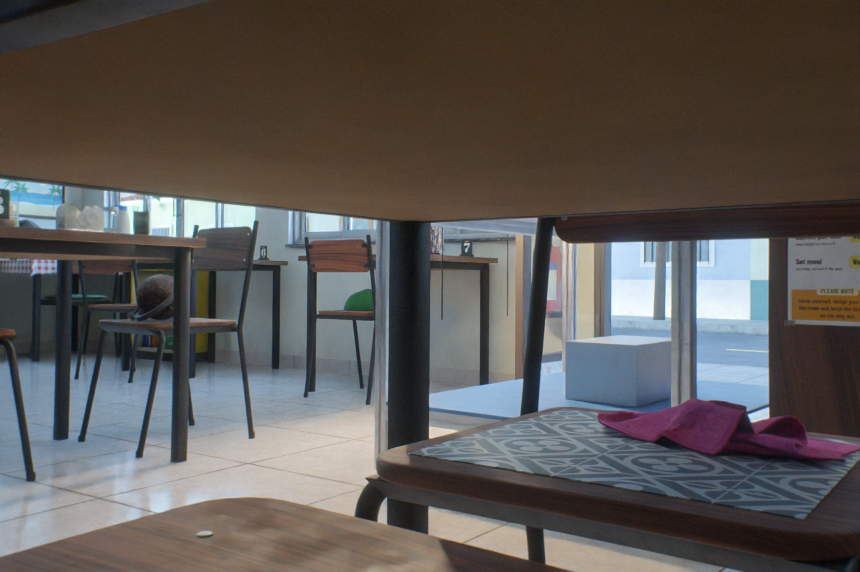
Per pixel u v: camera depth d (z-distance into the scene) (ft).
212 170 1.875
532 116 1.239
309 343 14.804
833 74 1.008
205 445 9.999
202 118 1.281
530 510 2.051
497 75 0.998
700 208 2.695
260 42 0.873
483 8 0.759
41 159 1.756
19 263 20.455
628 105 1.164
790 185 2.106
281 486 8.007
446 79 1.018
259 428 11.136
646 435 2.614
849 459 2.393
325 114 1.235
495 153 1.590
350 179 2.006
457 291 16.144
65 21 0.812
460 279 16.105
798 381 6.633
